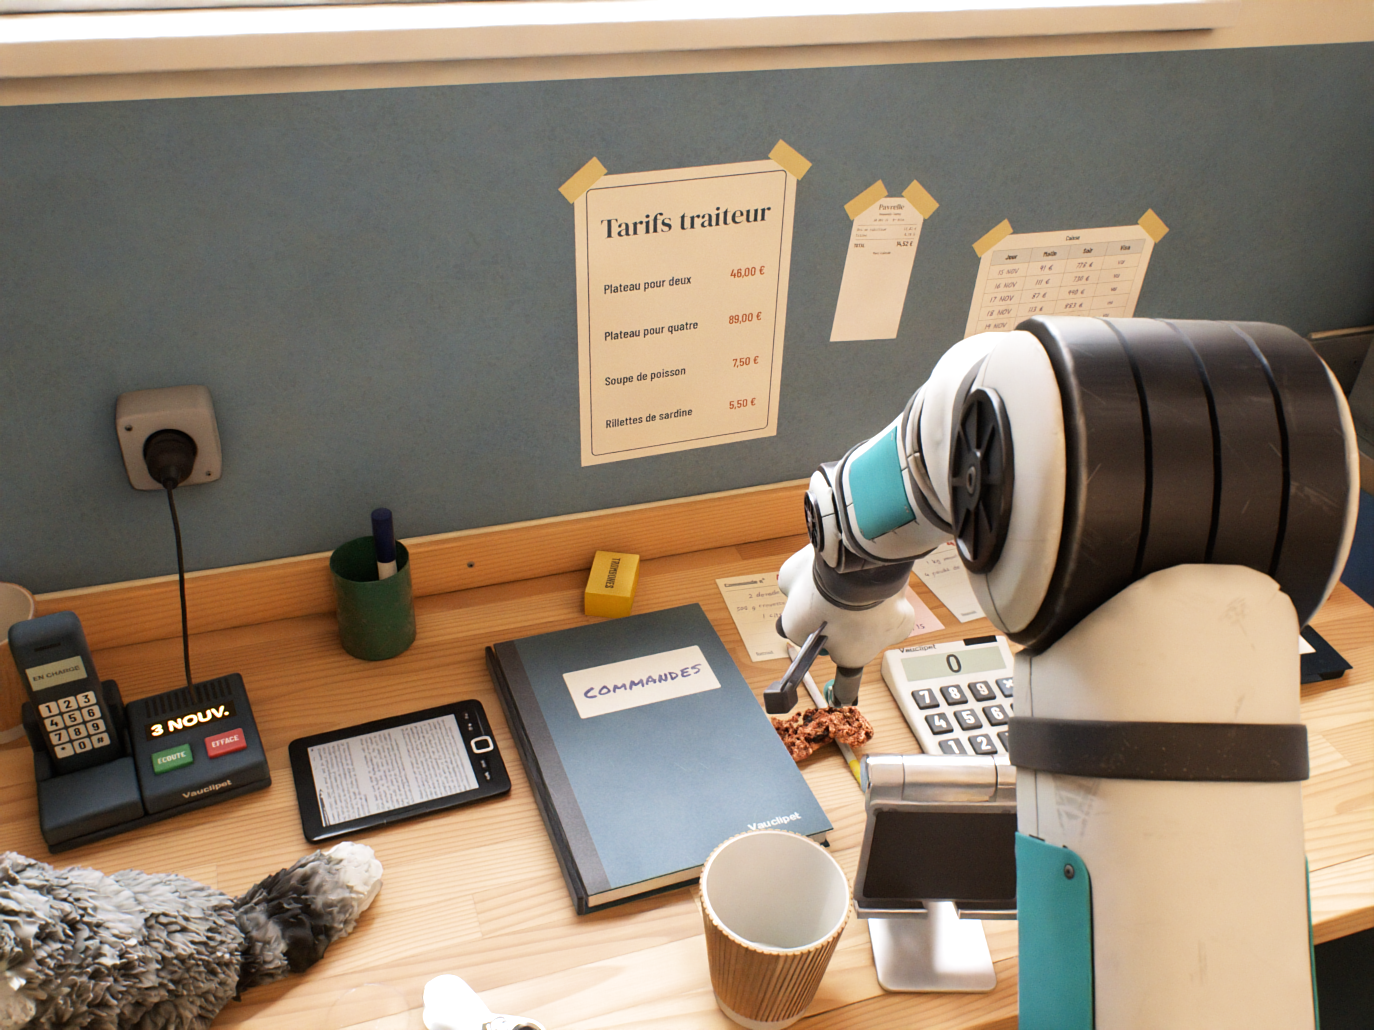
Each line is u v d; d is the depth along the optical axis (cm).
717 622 122.6
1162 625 33.2
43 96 89.5
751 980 81.6
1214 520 33.4
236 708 104.7
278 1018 85.5
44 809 95.3
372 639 114.0
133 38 87.1
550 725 106.7
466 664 115.9
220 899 85.3
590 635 116.7
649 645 115.9
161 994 78.4
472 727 108.0
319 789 101.7
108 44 86.8
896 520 61.6
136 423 101.3
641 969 90.0
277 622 119.6
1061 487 33.5
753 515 131.7
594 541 126.8
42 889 74.0
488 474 120.2
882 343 126.7
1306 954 33.1
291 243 101.3
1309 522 33.4
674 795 100.8
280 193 98.8
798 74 107.3
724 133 108.1
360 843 98.2
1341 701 117.3
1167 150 124.6
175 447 101.2
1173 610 33.2
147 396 103.4
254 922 86.3
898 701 113.1
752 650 119.2
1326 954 140.0
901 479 58.2
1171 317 137.6
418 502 119.4
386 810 100.2
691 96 105.3
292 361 107.1
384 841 98.4
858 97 110.3
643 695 110.3
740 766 103.8
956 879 89.7
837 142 112.2
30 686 93.4
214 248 99.6
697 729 107.1
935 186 118.1
